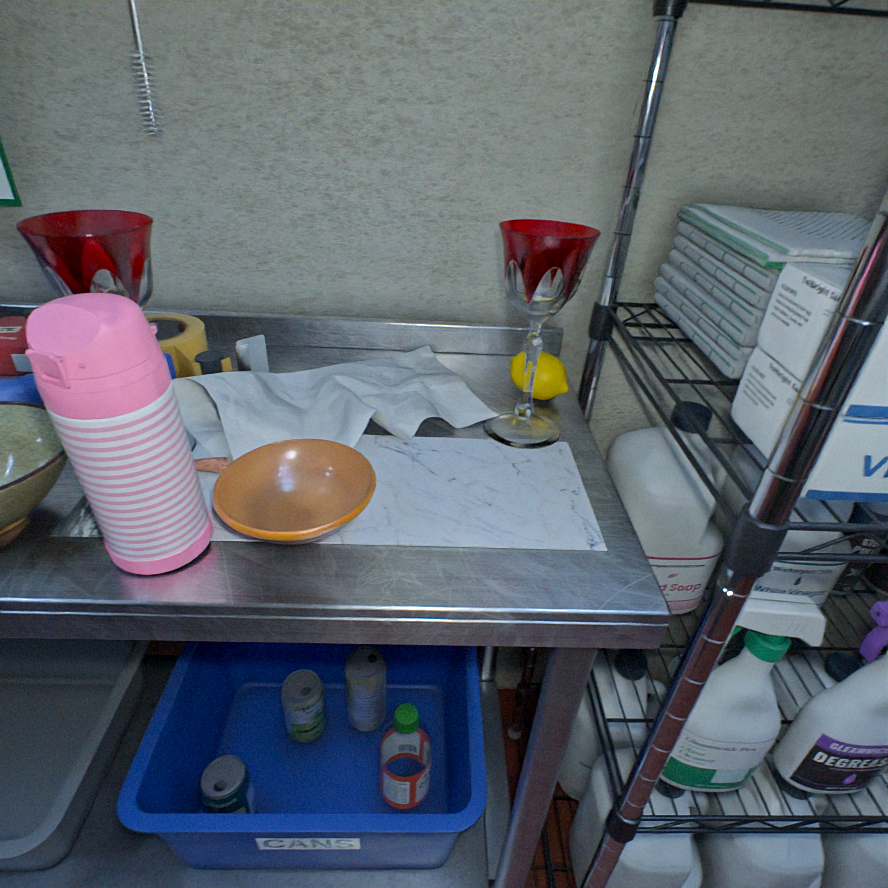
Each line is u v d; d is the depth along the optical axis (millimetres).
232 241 703
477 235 706
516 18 588
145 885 777
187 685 835
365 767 921
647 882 741
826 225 597
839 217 632
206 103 623
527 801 609
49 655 992
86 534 435
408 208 687
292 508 461
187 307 747
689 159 664
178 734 803
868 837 763
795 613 482
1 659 992
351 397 571
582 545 456
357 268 724
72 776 768
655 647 425
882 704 542
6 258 708
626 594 418
